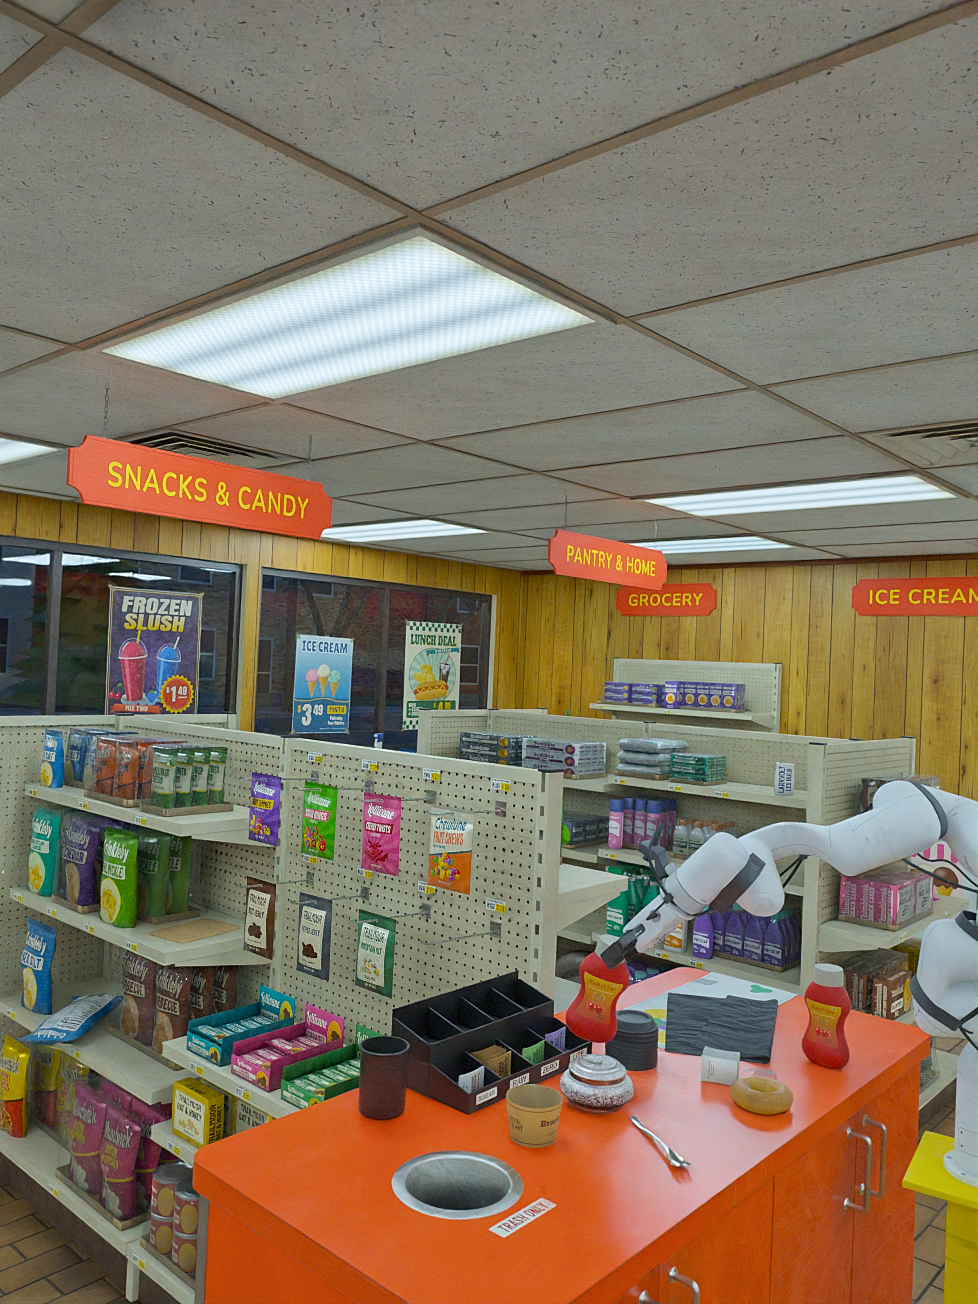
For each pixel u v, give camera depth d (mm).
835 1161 1767
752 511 4496
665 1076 1803
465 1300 1144
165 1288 2321
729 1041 1982
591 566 4446
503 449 3476
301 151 1477
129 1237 2467
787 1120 1645
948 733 5702
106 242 1847
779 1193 1601
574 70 1253
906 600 5873
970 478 3613
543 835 2148
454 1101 1634
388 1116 1583
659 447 3337
